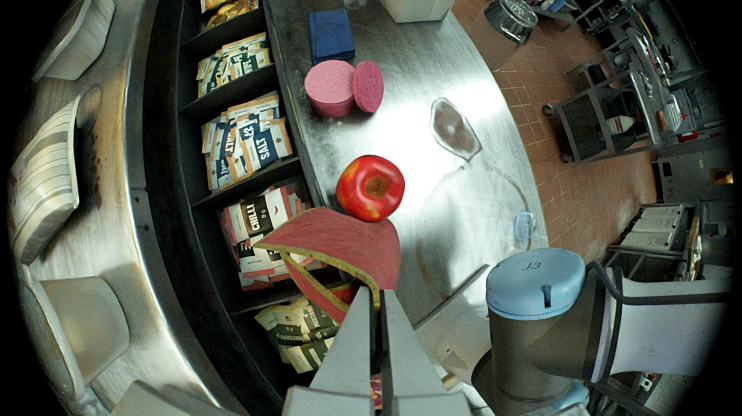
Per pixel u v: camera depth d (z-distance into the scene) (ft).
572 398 0.315
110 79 0.356
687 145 4.015
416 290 0.992
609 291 0.260
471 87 1.047
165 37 0.809
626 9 2.814
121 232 0.380
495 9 2.567
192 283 0.856
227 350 0.869
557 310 0.332
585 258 4.723
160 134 0.833
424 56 1.018
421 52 1.016
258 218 0.777
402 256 0.986
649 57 2.184
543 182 4.462
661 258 2.746
